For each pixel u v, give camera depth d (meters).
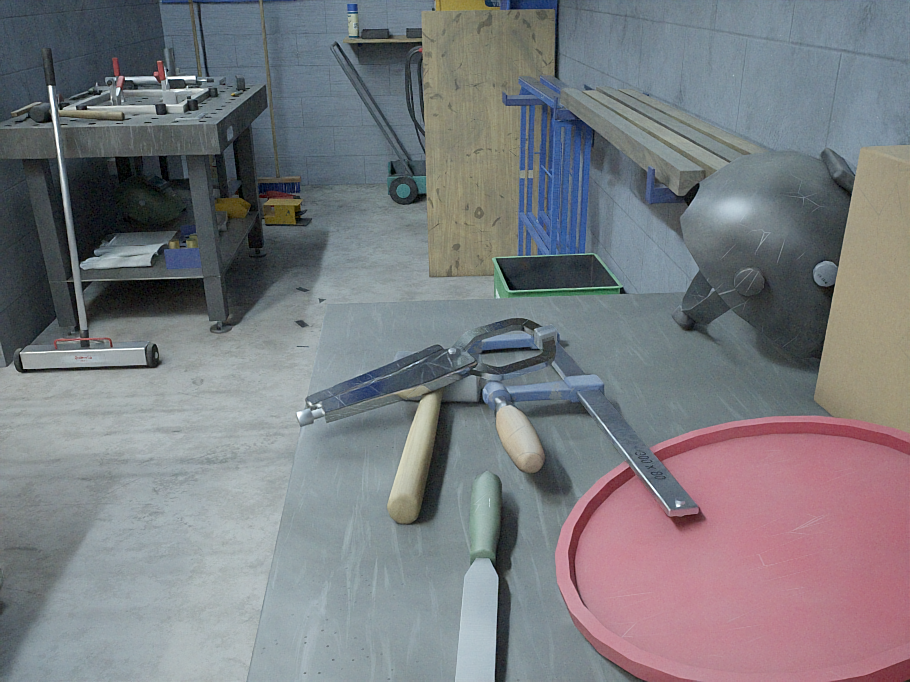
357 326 1.090
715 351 1.003
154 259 3.473
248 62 5.444
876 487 0.600
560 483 0.746
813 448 0.667
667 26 2.242
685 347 1.015
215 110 3.281
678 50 2.161
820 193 0.891
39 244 3.422
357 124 5.647
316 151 5.704
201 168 3.113
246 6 5.306
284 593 0.617
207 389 2.917
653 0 2.356
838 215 0.884
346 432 0.835
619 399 0.893
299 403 2.811
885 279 0.753
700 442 0.721
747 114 1.745
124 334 3.382
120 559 2.063
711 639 0.518
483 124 3.806
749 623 0.520
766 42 1.643
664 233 2.333
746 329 1.064
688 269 2.145
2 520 2.219
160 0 5.262
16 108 3.261
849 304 0.809
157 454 2.519
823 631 0.496
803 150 1.507
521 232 3.706
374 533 0.682
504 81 3.763
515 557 0.652
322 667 0.550
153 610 1.894
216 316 3.356
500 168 3.861
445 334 1.062
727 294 0.929
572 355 0.998
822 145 1.438
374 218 4.973
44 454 2.528
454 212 3.901
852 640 0.484
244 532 2.158
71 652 1.778
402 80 5.549
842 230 0.882
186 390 2.912
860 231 0.784
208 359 3.148
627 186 2.700
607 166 2.955
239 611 1.887
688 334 1.052
